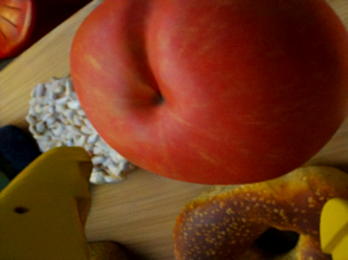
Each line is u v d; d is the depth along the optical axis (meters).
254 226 0.179
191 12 0.097
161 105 0.112
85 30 0.114
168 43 0.099
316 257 0.170
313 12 0.100
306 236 0.171
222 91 0.097
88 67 0.114
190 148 0.110
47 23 0.767
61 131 0.221
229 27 0.094
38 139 0.229
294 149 0.110
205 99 0.100
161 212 0.234
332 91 0.103
